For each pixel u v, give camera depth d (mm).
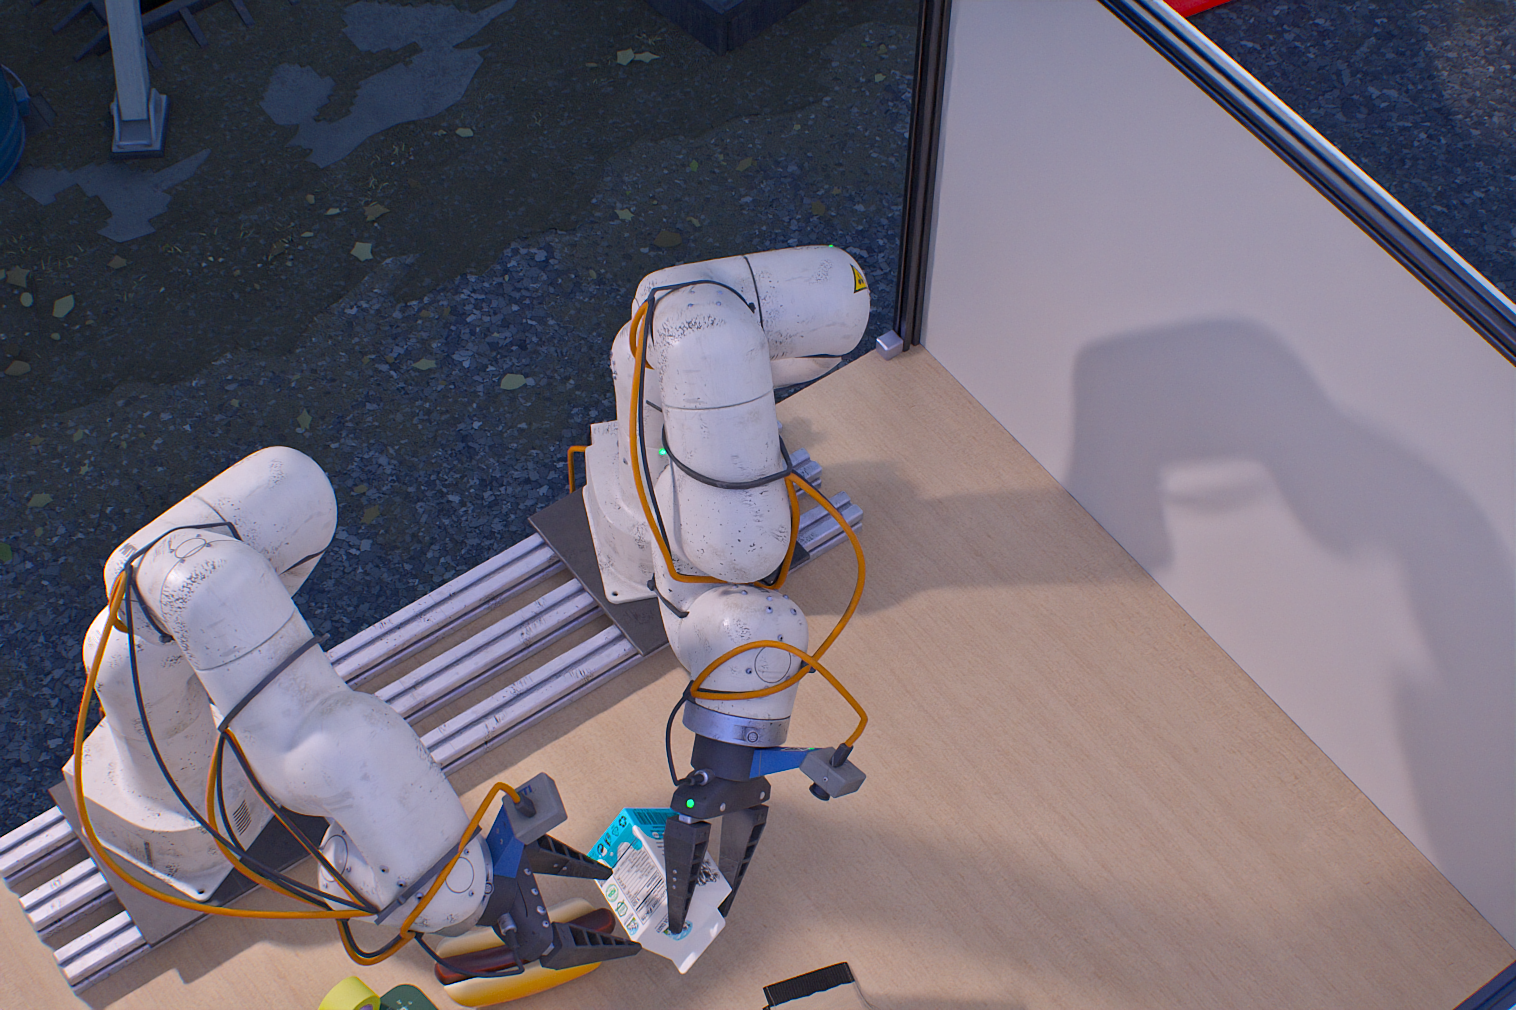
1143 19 1931
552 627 2300
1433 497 1955
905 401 2489
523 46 4005
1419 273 1807
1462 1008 1464
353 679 2280
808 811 2228
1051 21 2071
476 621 2333
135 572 1736
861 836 2215
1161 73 1982
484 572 2327
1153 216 2088
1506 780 2053
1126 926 2170
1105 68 2041
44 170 3843
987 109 2218
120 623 1787
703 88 3959
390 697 2250
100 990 2112
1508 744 2027
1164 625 2346
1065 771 2256
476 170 3852
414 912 1726
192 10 4007
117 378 3610
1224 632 2315
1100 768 2258
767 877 2190
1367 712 2180
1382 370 1932
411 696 2250
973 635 2336
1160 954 2155
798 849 2206
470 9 4054
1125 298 2183
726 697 1904
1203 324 2104
